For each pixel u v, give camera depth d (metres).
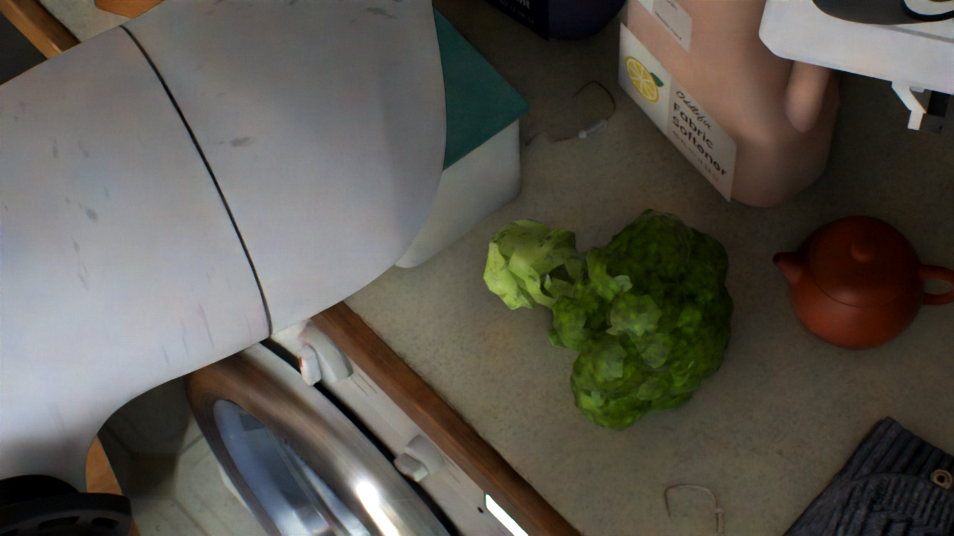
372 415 1.751
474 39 1.676
